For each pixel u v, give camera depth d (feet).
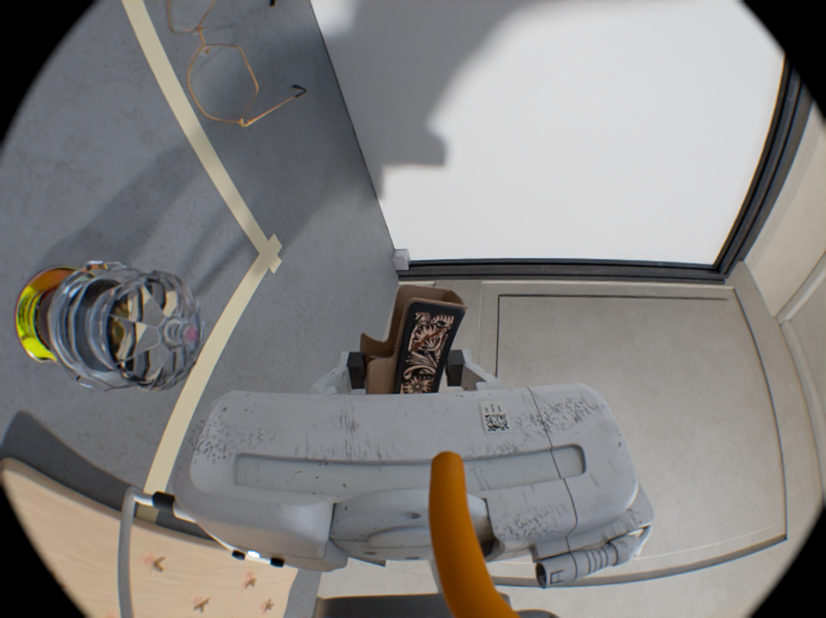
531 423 0.404
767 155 0.759
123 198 0.399
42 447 0.226
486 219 1.619
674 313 2.244
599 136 1.101
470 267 1.818
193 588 0.422
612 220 1.427
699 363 1.929
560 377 2.233
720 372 1.817
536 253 1.734
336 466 0.354
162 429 0.493
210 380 0.642
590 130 1.093
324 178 1.116
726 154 0.903
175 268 0.545
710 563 1.068
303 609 0.833
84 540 0.231
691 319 2.159
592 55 0.830
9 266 0.191
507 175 1.382
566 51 0.851
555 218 1.514
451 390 2.376
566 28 0.774
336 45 0.979
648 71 0.792
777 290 2.413
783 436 1.270
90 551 0.233
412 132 1.291
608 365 2.177
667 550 1.265
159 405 0.495
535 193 1.426
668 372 1.986
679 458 1.602
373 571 1.677
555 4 0.707
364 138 1.348
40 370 0.249
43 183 0.229
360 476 0.343
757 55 0.468
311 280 1.075
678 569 1.156
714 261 1.397
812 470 1.409
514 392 0.461
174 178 0.511
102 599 0.206
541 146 1.221
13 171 0.165
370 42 0.962
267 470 0.338
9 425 0.173
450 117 1.202
